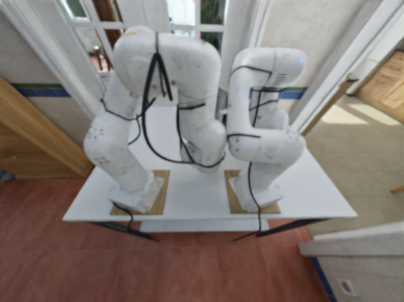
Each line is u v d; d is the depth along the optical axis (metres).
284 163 0.281
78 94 0.963
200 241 1.093
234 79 0.282
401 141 1.999
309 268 0.976
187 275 0.953
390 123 2.316
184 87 0.202
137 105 0.326
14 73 0.854
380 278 0.604
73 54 0.847
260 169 0.334
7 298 0.861
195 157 0.338
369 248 0.635
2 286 0.896
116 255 1.020
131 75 0.162
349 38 0.714
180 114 0.258
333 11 0.665
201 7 2.331
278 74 0.285
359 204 1.332
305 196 0.482
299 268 0.993
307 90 0.981
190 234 1.125
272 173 0.318
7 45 0.741
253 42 0.748
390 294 0.572
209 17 2.209
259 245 1.083
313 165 0.579
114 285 0.911
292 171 0.555
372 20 0.640
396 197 1.392
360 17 0.666
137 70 0.159
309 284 0.936
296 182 0.520
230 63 0.909
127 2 0.679
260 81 0.302
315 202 0.468
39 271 0.950
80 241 1.074
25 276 0.931
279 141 0.256
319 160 1.710
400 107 2.301
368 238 0.639
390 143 1.963
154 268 0.975
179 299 0.875
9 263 0.975
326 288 0.857
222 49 0.841
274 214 0.437
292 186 0.508
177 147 0.633
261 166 0.328
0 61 0.800
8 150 1.078
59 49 0.816
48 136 1.115
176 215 0.428
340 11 0.666
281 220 1.215
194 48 0.168
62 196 1.319
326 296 0.849
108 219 0.417
